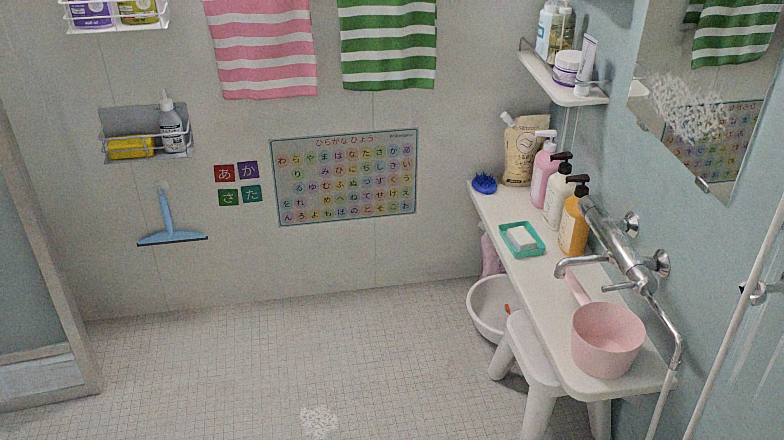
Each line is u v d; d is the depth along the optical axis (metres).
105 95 1.718
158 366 1.973
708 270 1.287
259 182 1.943
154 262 2.040
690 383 1.388
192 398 1.879
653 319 1.509
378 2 1.634
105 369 1.963
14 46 1.612
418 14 1.685
